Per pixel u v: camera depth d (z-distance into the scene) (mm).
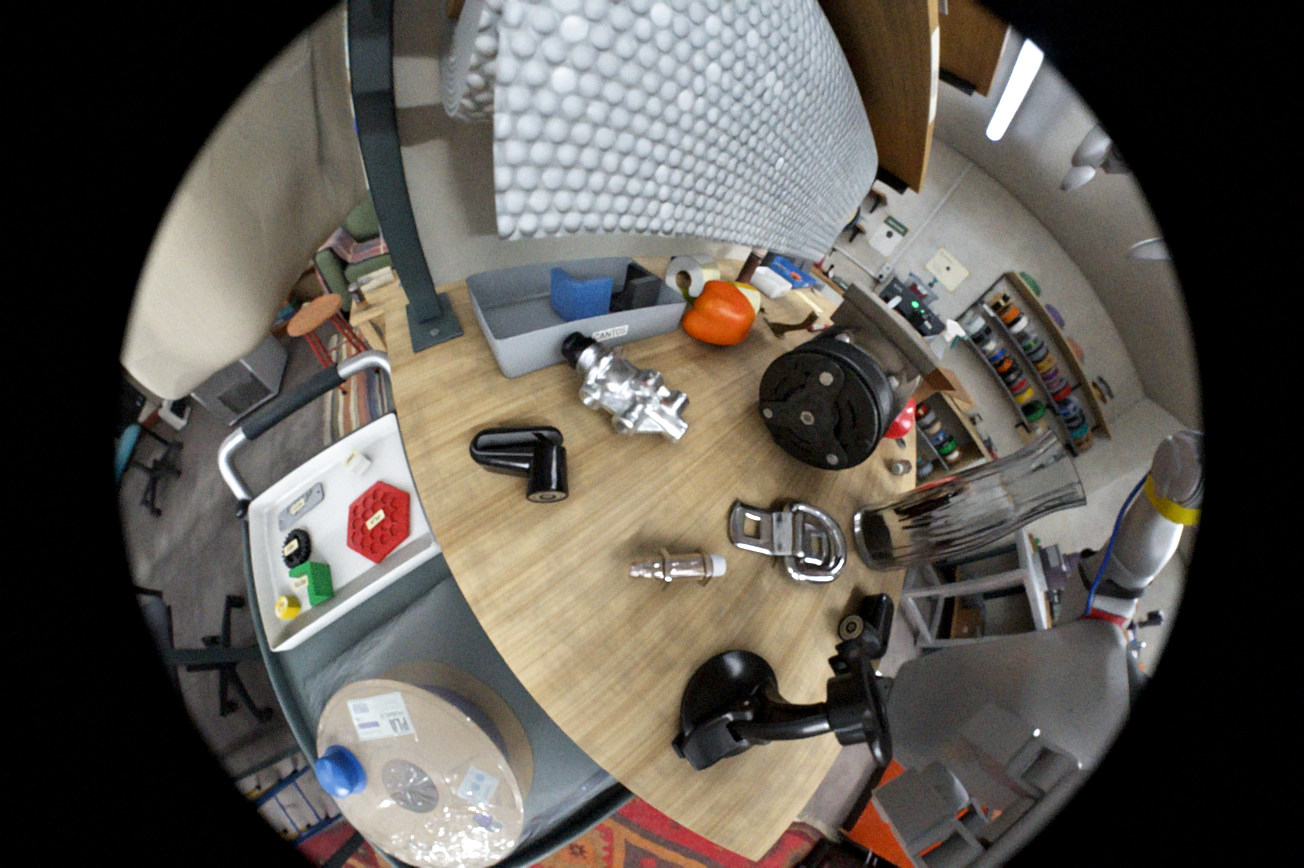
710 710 104
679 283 338
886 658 957
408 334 186
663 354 272
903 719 139
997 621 865
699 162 90
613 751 89
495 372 196
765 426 260
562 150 58
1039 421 834
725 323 267
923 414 1476
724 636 142
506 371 186
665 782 82
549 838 78
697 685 116
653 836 352
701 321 276
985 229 688
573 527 154
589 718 97
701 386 262
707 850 319
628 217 100
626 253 326
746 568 172
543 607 124
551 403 197
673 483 192
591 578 141
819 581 167
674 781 83
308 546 137
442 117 76
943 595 1163
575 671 110
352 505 182
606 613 133
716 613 149
